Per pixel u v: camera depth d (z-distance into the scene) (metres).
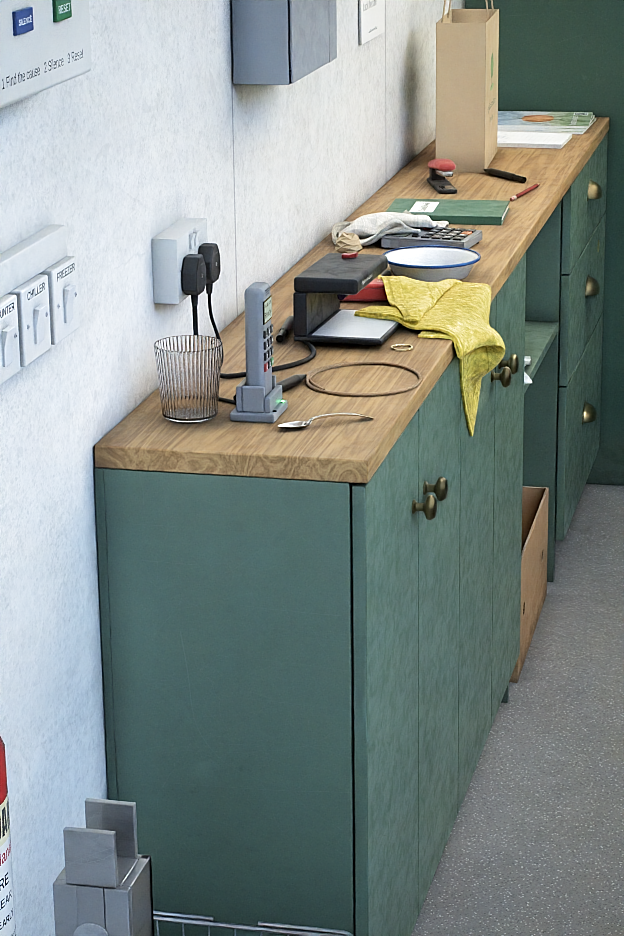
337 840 2.904
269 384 2.927
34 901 2.708
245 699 2.875
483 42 4.532
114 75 2.826
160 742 2.922
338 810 2.891
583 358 5.062
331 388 3.057
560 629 4.649
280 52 3.333
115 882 1.701
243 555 2.817
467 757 3.696
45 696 2.705
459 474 3.451
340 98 4.087
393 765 3.045
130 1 2.871
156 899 2.993
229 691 2.877
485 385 3.657
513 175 4.513
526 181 4.512
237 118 3.406
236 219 3.433
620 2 5.210
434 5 4.948
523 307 4.047
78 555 2.795
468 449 3.523
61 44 2.423
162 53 3.017
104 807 1.741
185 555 2.835
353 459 2.748
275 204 3.664
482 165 4.606
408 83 4.708
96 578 2.870
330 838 2.906
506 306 3.838
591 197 4.957
